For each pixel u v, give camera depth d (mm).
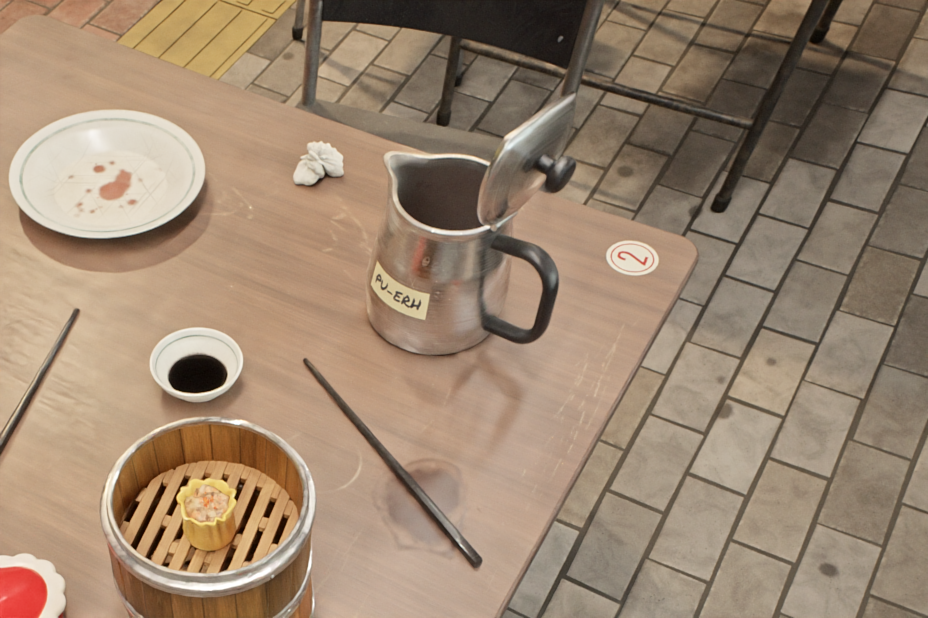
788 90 2196
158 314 809
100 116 917
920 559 1562
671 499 1635
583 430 736
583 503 1632
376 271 751
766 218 1985
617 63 2267
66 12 2415
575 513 1621
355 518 697
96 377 772
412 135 1383
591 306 804
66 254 848
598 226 854
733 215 1993
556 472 715
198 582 532
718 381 1765
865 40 2274
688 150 2104
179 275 833
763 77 2221
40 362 782
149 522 640
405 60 2300
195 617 556
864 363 1779
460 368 771
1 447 729
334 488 711
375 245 751
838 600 1526
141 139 910
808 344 1808
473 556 668
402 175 748
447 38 2338
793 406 1731
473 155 1357
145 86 972
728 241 1959
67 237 859
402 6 1309
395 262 726
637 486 1648
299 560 561
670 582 1545
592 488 1648
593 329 790
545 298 699
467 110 2197
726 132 2128
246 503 601
